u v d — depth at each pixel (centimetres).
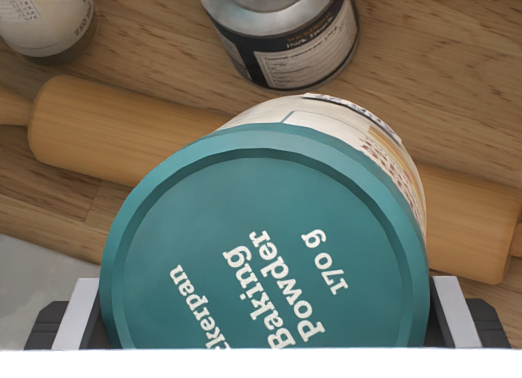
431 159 66.6
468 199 60.2
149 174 23.0
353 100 68.5
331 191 22.5
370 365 7.6
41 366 7.6
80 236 69.1
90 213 69.4
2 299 66.9
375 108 68.1
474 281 64.1
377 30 69.5
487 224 59.6
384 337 22.9
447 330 22.7
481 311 24.5
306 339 23.1
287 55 64.3
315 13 61.7
